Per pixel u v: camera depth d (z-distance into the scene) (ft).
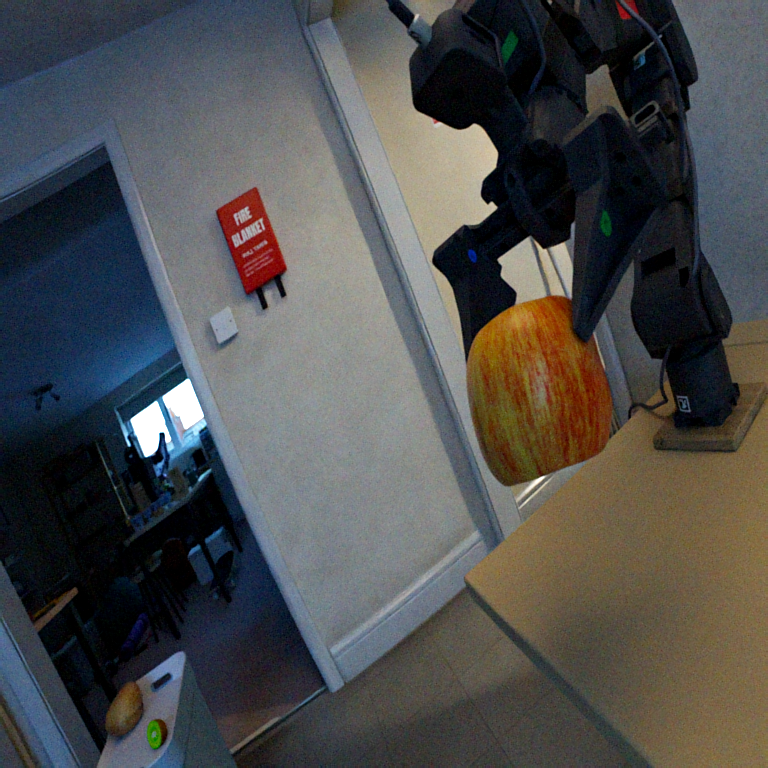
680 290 1.153
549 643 1.016
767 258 1.571
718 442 1.187
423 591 5.873
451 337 5.802
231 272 5.259
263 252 5.248
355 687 5.380
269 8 5.390
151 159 4.966
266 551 5.295
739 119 1.478
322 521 5.547
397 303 5.865
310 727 5.104
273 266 5.282
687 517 1.071
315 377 5.548
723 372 1.227
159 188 4.998
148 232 4.916
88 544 16.981
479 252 0.945
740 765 0.587
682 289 1.148
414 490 5.902
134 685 3.695
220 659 7.990
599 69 1.961
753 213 1.559
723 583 0.845
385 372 5.808
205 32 5.148
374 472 5.750
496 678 4.308
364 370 5.729
